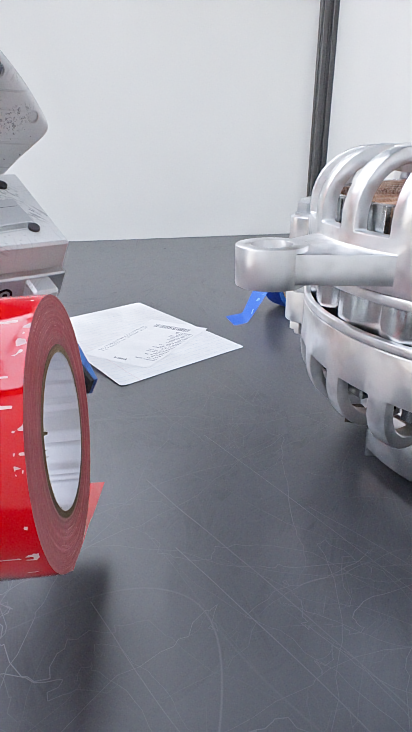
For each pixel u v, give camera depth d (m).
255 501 0.303
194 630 0.224
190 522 0.287
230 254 0.963
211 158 1.082
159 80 1.010
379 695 0.198
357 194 0.242
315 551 0.266
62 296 0.713
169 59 0.998
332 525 0.283
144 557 0.263
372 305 0.253
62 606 0.237
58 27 0.953
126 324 0.599
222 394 0.431
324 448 0.354
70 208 1.084
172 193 1.100
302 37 1.015
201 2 0.968
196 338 0.553
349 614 0.231
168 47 0.990
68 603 0.238
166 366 0.485
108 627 0.226
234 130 1.066
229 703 0.195
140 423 0.388
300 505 0.299
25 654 0.215
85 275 0.825
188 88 1.023
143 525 0.285
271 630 0.224
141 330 0.577
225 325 0.593
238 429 0.378
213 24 0.985
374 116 0.868
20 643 0.220
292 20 1.001
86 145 1.039
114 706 0.195
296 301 0.345
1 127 0.286
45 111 1.005
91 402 0.421
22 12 0.937
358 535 0.276
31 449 0.146
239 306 0.660
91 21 0.957
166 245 1.055
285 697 0.197
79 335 0.566
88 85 0.997
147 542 0.273
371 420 0.264
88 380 0.235
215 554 0.265
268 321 0.604
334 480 0.321
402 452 0.305
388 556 0.262
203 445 0.359
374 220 0.247
